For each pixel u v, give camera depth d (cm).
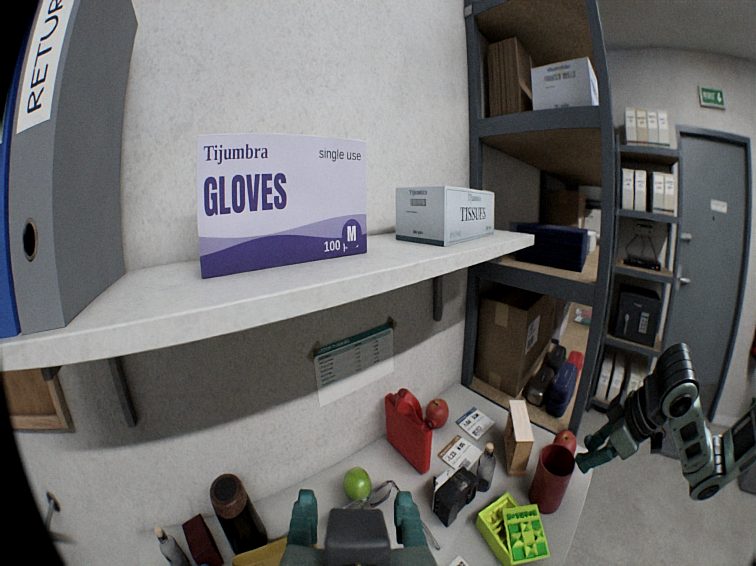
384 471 49.6
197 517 23.8
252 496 36.1
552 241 64.1
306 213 27.8
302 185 27.1
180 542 20.0
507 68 67.6
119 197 17.5
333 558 7.4
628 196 140.1
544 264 66.5
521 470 44.9
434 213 39.3
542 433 55.3
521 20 62.9
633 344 139.6
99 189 11.9
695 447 15.2
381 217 54.0
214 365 32.1
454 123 68.1
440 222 38.7
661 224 139.8
